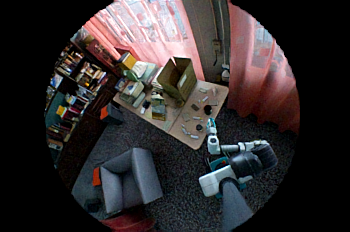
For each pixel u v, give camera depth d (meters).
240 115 1.706
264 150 0.430
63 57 1.761
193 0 0.801
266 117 1.350
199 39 1.174
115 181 1.511
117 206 1.378
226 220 0.121
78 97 2.338
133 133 2.506
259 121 1.528
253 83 1.012
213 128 0.903
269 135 1.490
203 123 1.197
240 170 0.432
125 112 2.886
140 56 1.847
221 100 1.217
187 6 0.885
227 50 1.106
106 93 2.637
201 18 0.935
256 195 1.274
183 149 1.927
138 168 1.333
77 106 2.370
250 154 0.456
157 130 2.286
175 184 1.752
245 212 0.121
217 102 1.216
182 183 1.719
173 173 1.834
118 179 1.562
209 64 1.448
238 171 0.435
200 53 1.359
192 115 1.283
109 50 2.304
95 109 2.563
